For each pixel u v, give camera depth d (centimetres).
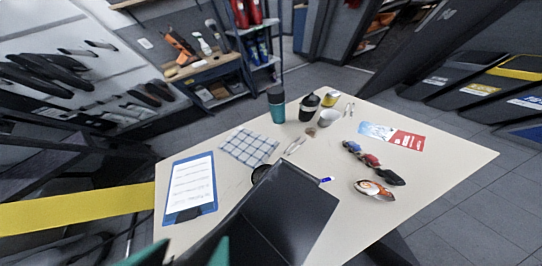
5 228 29.6
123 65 106.9
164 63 127.7
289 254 10.4
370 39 240.7
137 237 95.0
